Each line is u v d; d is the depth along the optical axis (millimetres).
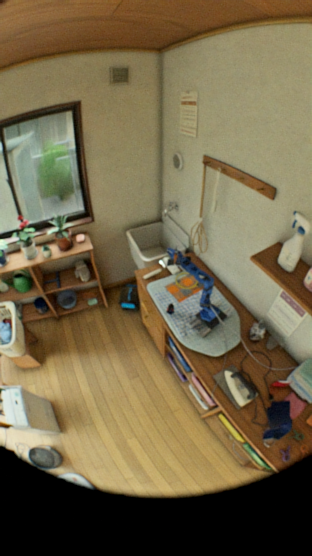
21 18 334
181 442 871
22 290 1586
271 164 836
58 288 1704
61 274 1857
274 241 925
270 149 815
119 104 1438
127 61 1264
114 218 1922
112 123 1496
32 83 1035
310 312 551
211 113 1094
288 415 528
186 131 1369
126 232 2056
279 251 834
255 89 759
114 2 441
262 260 792
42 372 1306
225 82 904
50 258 1521
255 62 682
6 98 986
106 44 1026
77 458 624
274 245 871
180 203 1725
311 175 658
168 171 1779
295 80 555
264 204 939
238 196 1097
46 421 768
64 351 1558
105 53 1156
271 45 556
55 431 760
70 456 624
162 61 1352
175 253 1169
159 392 1298
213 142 1162
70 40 795
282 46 513
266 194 895
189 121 1304
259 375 798
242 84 812
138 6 504
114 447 799
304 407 533
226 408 664
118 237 2042
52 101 1190
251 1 360
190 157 1425
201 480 503
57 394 1150
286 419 503
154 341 1650
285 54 525
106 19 605
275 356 878
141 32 856
